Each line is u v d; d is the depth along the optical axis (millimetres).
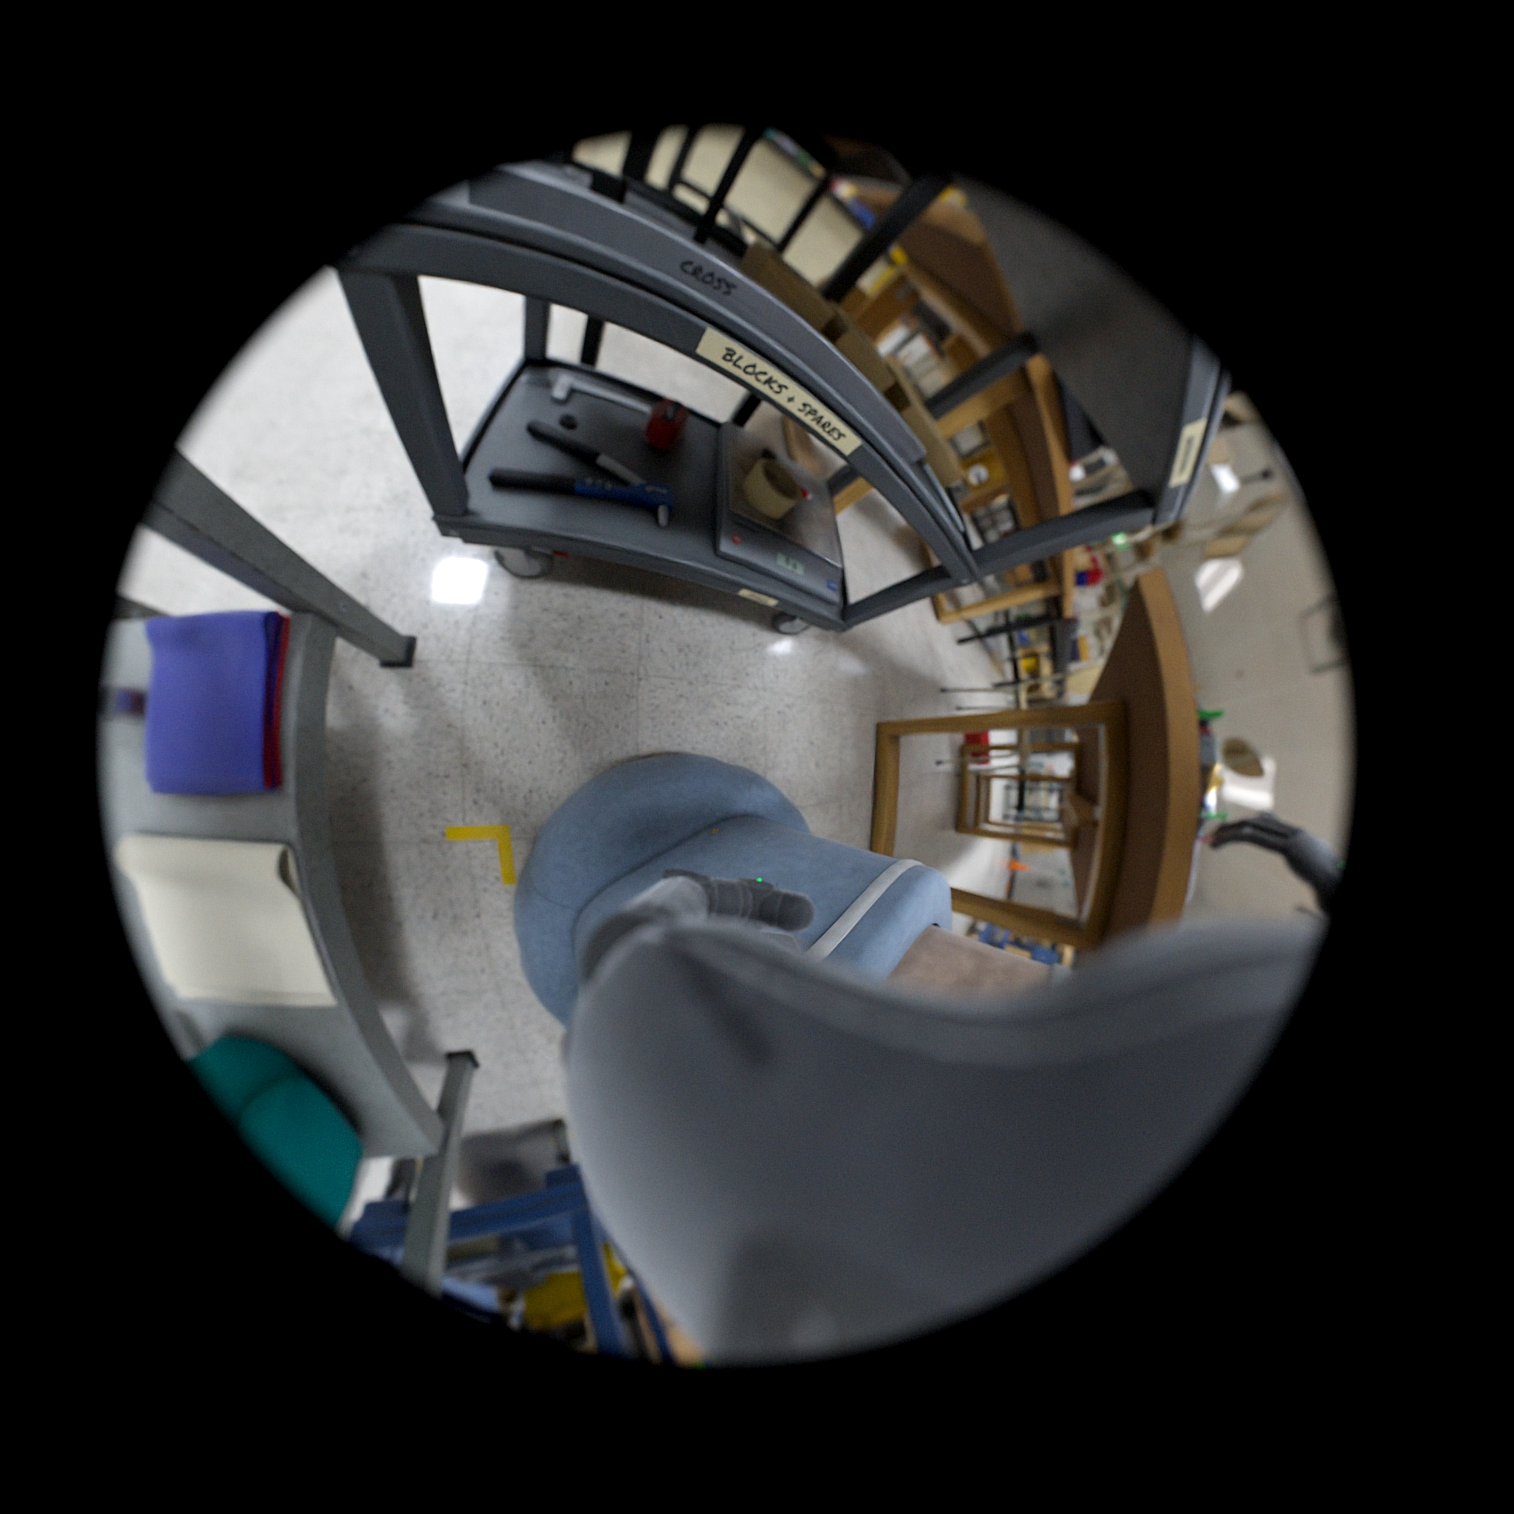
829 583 506
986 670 2197
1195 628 1238
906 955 143
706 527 394
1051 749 1020
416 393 75
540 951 257
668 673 537
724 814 389
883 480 202
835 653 812
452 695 341
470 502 219
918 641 1189
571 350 363
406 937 273
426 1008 265
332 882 149
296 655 118
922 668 1191
